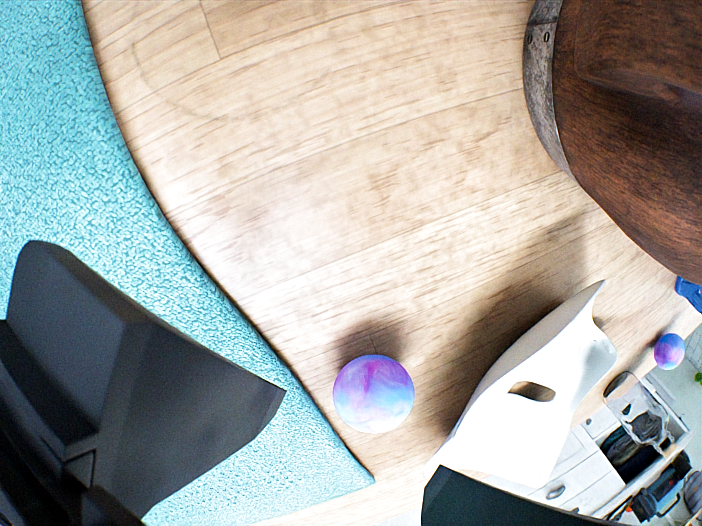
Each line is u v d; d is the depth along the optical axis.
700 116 0.055
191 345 0.054
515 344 0.168
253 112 0.115
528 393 0.242
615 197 0.100
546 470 0.242
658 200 0.079
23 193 0.095
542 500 1.285
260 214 0.132
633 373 0.302
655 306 0.252
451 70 0.125
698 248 0.076
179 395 0.056
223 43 0.101
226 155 0.119
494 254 0.170
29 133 0.086
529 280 0.186
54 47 0.075
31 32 0.067
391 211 0.146
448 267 0.166
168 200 0.120
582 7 0.070
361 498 0.256
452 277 0.170
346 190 0.137
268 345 0.158
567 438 1.494
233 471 0.195
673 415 1.311
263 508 0.223
